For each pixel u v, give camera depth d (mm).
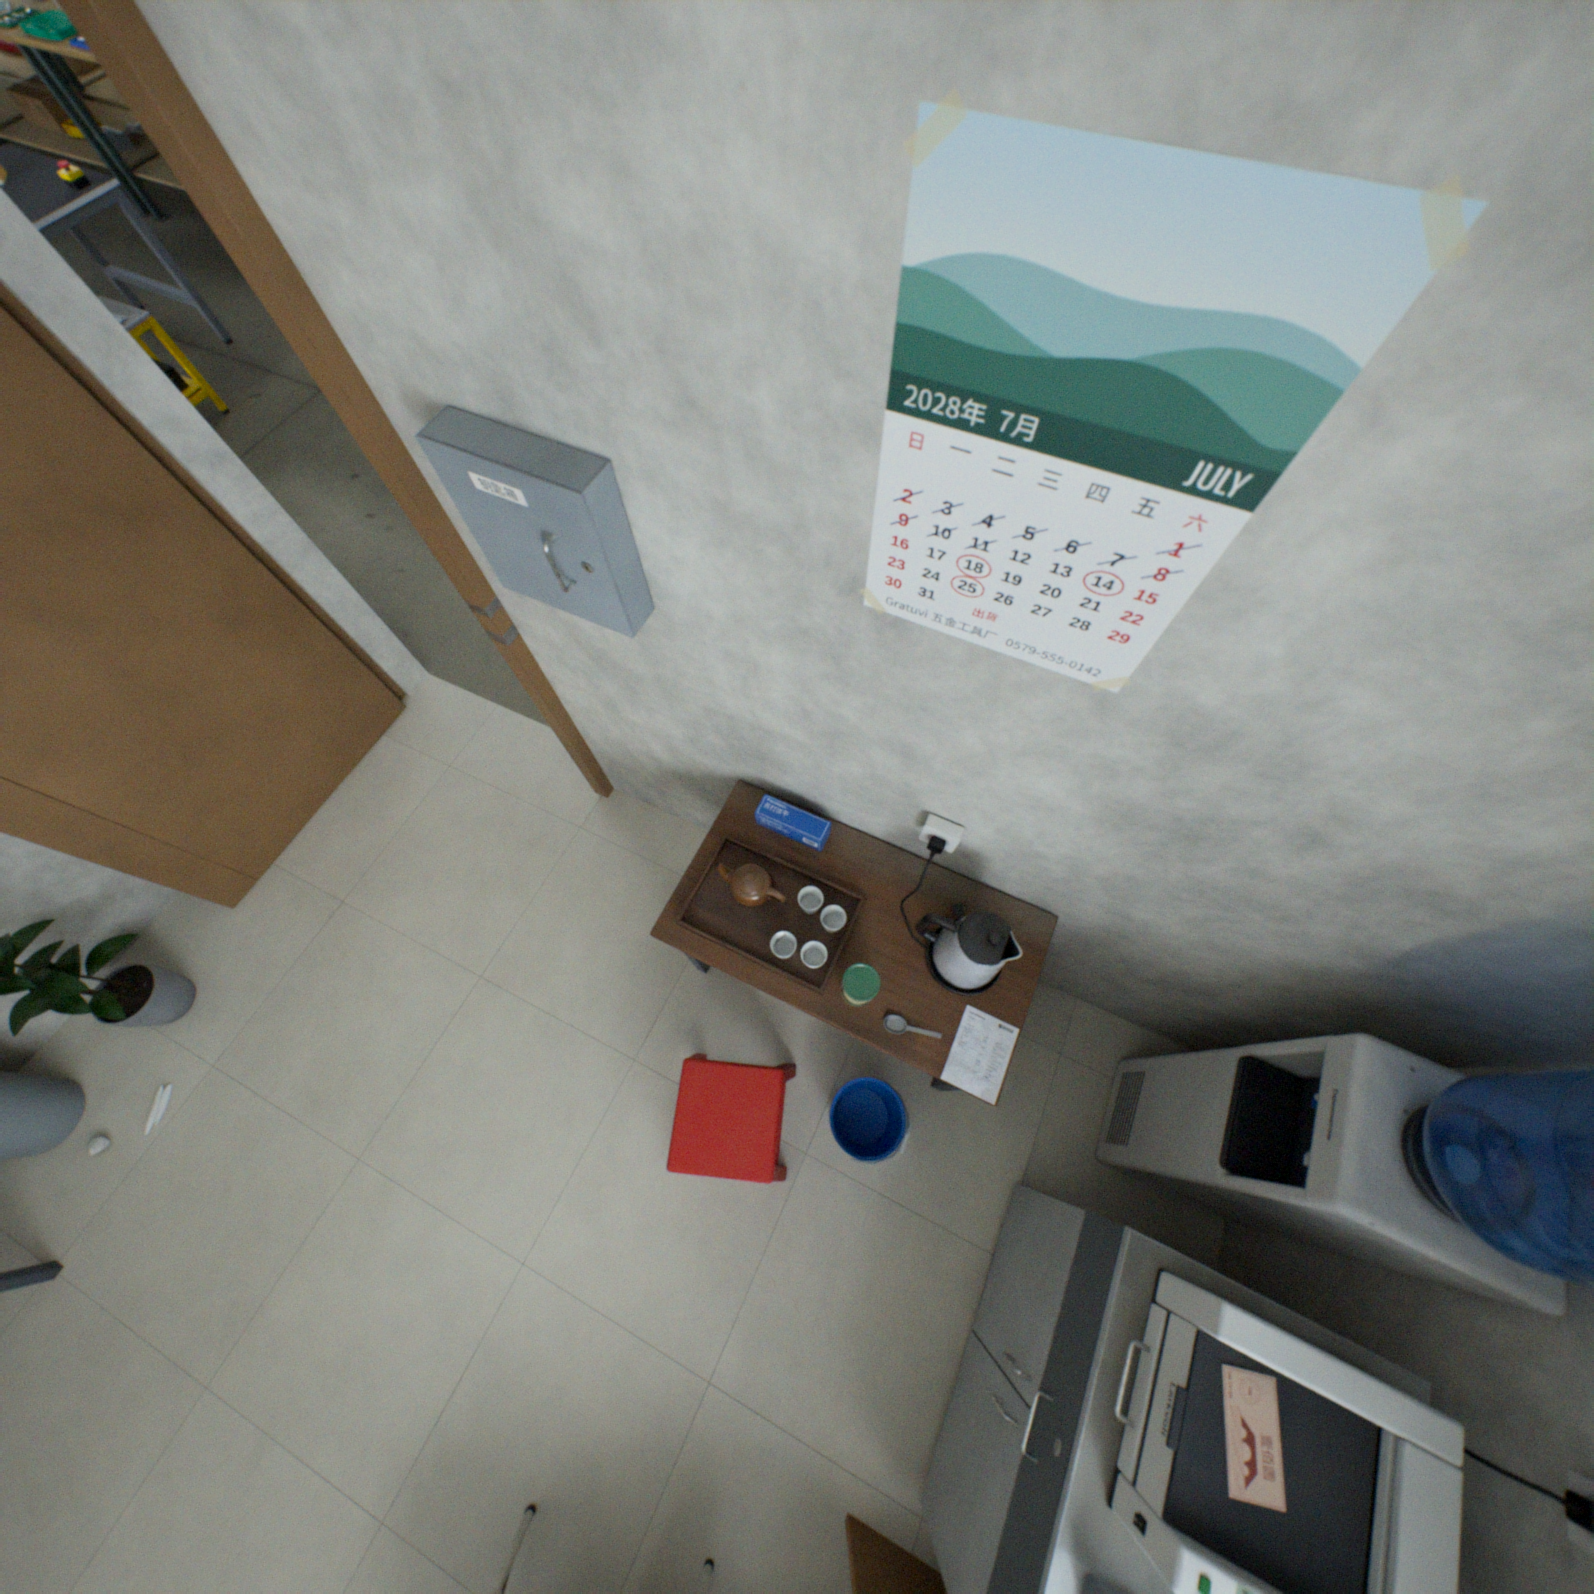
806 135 532
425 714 2596
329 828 2396
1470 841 844
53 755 1642
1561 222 402
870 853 1688
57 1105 1935
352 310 932
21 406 1361
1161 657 815
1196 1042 1958
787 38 488
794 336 677
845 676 1156
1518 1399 1040
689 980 2149
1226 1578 872
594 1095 2009
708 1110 1661
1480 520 549
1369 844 931
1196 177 454
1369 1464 951
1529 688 648
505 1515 1616
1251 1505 935
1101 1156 1860
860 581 938
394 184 734
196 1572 1582
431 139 672
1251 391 543
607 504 986
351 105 679
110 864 1859
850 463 778
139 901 2190
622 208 645
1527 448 498
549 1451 1665
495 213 709
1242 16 391
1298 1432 967
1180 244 487
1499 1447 1037
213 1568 1585
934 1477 1560
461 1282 1816
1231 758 908
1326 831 947
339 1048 2077
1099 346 564
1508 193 402
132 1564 1590
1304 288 477
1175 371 555
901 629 986
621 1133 1964
